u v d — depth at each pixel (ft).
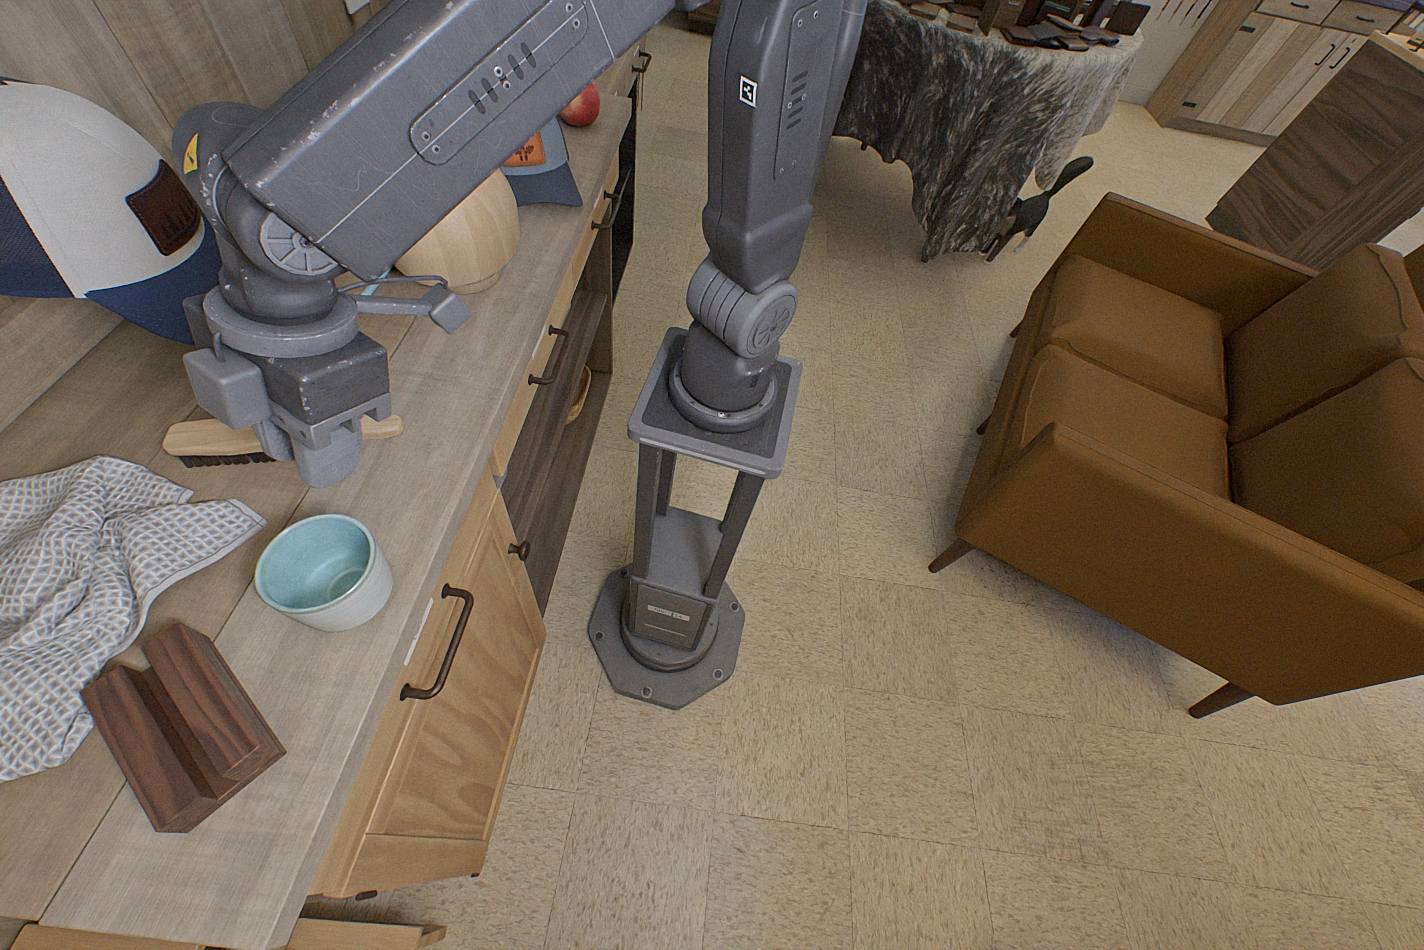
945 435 6.388
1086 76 6.079
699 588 3.333
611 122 3.508
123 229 1.428
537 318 2.433
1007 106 6.155
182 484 1.783
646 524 2.761
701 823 3.932
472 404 2.113
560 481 4.961
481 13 0.755
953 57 5.977
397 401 2.076
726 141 1.343
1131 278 5.990
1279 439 4.530
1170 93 12.719
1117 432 4.581
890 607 5.071
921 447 6.234
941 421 6.507
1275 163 9.230
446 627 2.159
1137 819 4.324
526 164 2.795
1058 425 3.801
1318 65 11.460
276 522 1.752
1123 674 4.998
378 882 1.917
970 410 6.676
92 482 1.636
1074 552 4.259
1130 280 5.964
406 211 0.852
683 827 3.904
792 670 4.629
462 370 2.202
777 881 3.799
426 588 1.738
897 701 4.597
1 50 1.703
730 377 1.969
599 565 4.932
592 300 4.878
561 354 2.822
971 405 6.728
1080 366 5.020
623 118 3.570
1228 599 3.850
